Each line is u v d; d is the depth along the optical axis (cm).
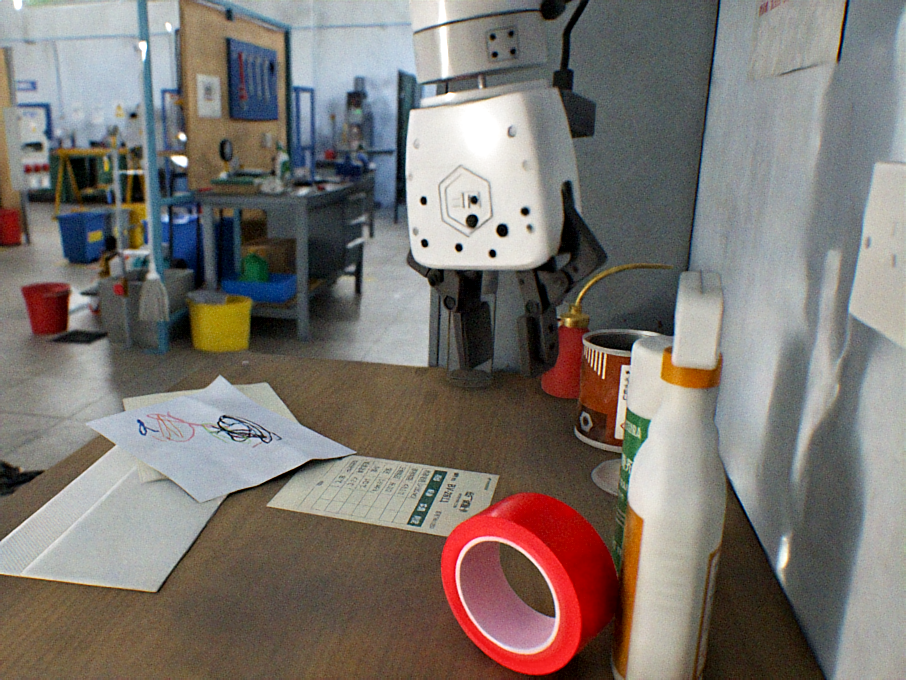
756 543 70.2
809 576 57.9
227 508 77.3
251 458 87.8
